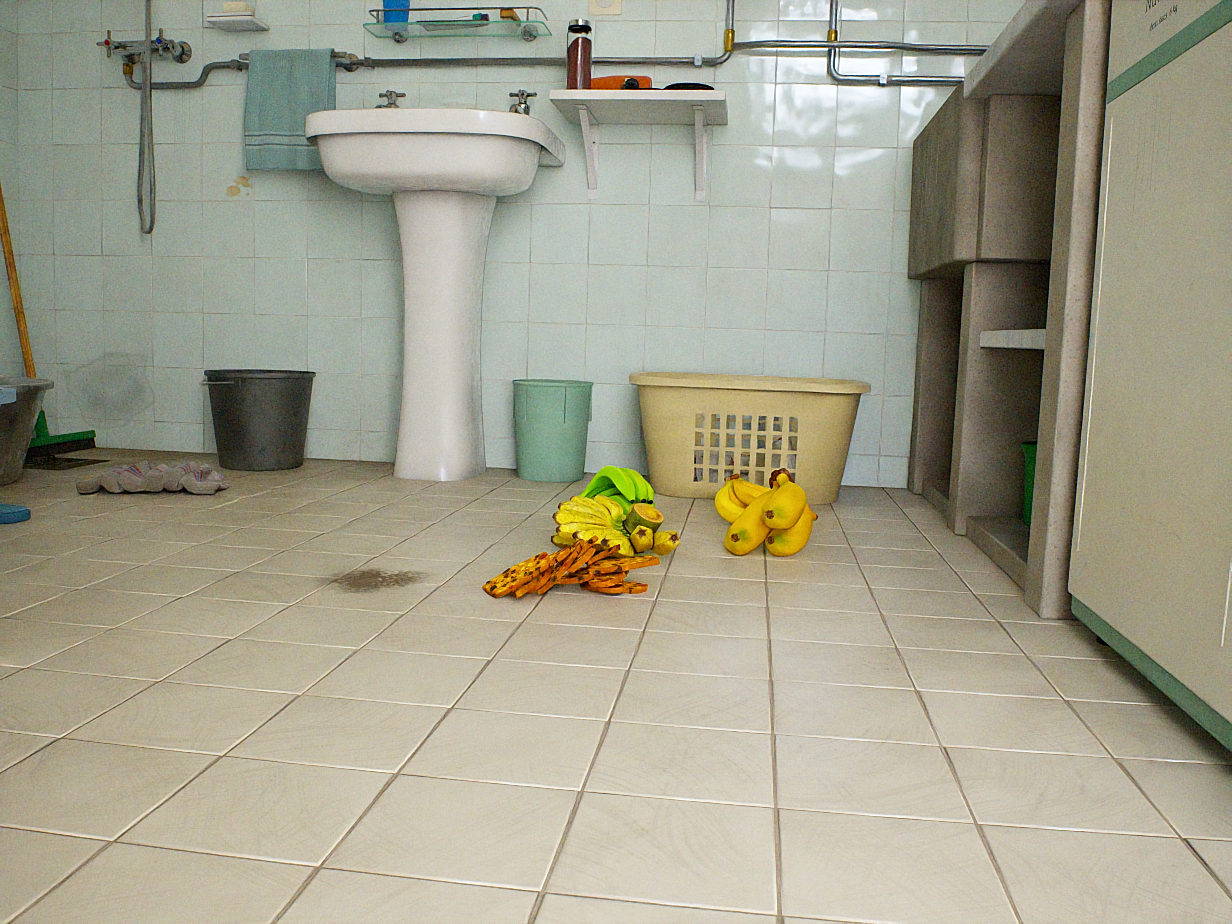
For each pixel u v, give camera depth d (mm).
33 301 2830
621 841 722
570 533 1617
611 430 2656
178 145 2722
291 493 2179
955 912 640
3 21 2691
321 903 627
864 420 2569
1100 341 1216
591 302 2625
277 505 2028
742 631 1260
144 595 1324
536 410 2448
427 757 855
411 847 703
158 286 2775
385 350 2711
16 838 686
